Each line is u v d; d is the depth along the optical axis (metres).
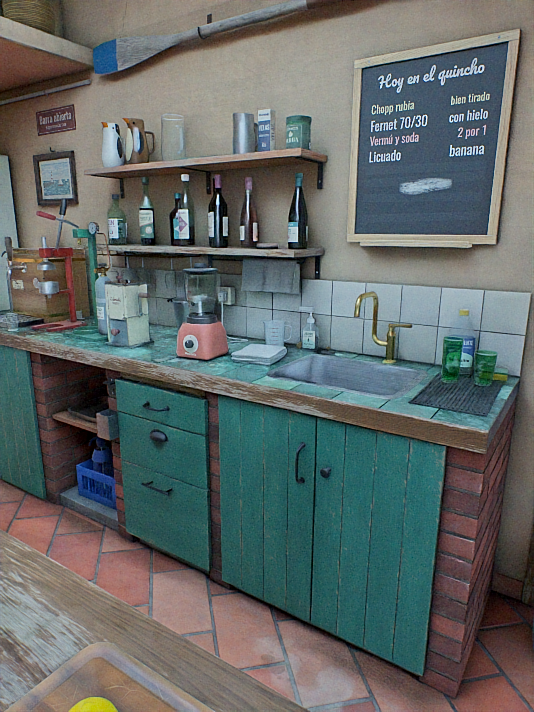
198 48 2.253
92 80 2.655
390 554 1.535
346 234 2.046
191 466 1.950
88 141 2.767
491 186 1.704
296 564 1.755
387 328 2.012
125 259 2.788
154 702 0.503
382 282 2.003
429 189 1.817
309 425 1.603
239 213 2.313
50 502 2.650
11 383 2.573
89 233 2.392
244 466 1.795
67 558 2.199
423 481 1.426
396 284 1.961
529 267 1.706
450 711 1.503
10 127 3.126
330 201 2.054
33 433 2.555
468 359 1.793
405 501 1.475
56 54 2.442
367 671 1.639
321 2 1.846
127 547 2.276
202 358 1.970
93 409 2.585
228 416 1.788
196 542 2.027
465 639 1.537
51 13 2.399
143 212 2.355
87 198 2.867
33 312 2.829
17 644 0.598
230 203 2.330
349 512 1.587
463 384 1.676
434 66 1.725
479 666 1.660
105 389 2.782
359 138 1.919
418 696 1.551
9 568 0.732
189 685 0.545
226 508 1.890
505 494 1.907
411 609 1.534
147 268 2.716
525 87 1.607
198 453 1.913
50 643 0.600
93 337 2.353
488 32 1.632
